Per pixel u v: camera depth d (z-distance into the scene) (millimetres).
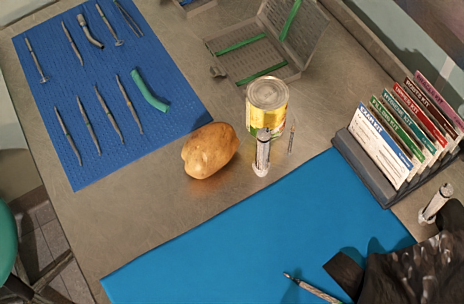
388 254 838
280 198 901
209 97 1014
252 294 813
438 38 583
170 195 907
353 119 905
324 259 842
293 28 1022
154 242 862
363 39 1066
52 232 1820
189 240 863
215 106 1002
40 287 1620
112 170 931
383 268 804
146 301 809
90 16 1134
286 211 888
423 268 797
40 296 1602
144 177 926
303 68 1013
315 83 1029
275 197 902
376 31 1132
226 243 860
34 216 1853
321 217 881
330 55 1066
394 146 828
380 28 1113
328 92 1017
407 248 819
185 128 974
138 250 855
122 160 941
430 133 855
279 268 836
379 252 846
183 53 1073
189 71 1048
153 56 1067
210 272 834
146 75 1041
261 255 848
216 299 810
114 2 1145
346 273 803
